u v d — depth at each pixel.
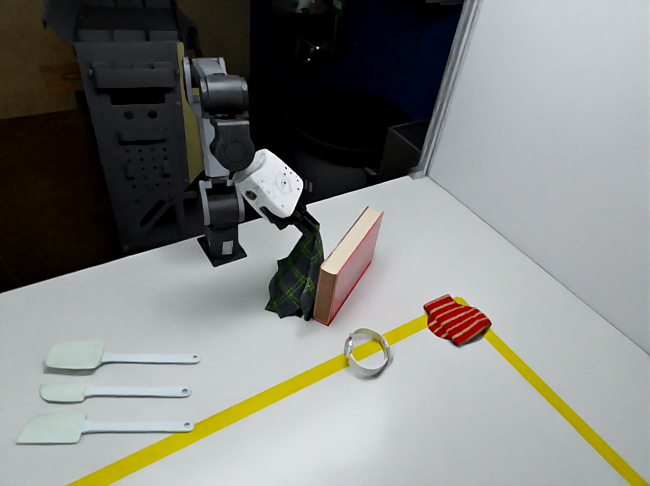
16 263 2.163
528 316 1.038
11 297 0.917
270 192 0.794
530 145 1.092
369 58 2.416
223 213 0.967
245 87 0.745
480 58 1.138
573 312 1.063
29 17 2.763
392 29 2.214
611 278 1.020
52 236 2.314
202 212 0.963
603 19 0.886
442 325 0.971
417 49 2.113
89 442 0.735
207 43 3.399
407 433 0.806
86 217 2.441
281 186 0.818
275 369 0.868
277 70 3.310
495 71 1.113
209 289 0.989
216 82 0.730
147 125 1.807
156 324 0.910
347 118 2.382
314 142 1.919
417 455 0.780
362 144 2.445
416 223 1.234
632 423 0.871
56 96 3.102
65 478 0.694
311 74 2.939
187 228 2.286
